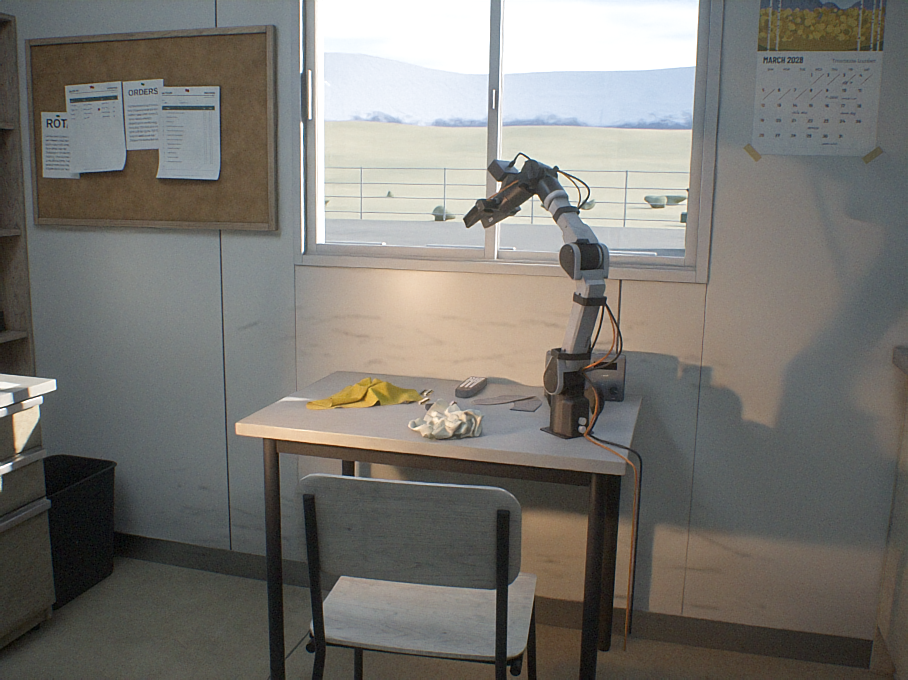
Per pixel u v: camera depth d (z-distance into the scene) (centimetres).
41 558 234.9
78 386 284.8
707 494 232.5
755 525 230.3
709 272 222.7
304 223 253.1
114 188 266.1
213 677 220.8
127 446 283.3
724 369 225.8
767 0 207.6
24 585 228.7
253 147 250.6
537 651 237.0
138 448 282.1
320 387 232.1
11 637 228.6
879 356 214.5
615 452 177.8
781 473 226.1
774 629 233.1
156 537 286.3
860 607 226.1
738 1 209.7
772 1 207.4
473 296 241.5
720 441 229.2
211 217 258.3
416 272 245.0
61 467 281.3
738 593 234.7
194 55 250.9
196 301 266.6
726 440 228.7
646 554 240.2
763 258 218.4
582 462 175.6
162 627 245.3
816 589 228.6
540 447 182.1
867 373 215.9
